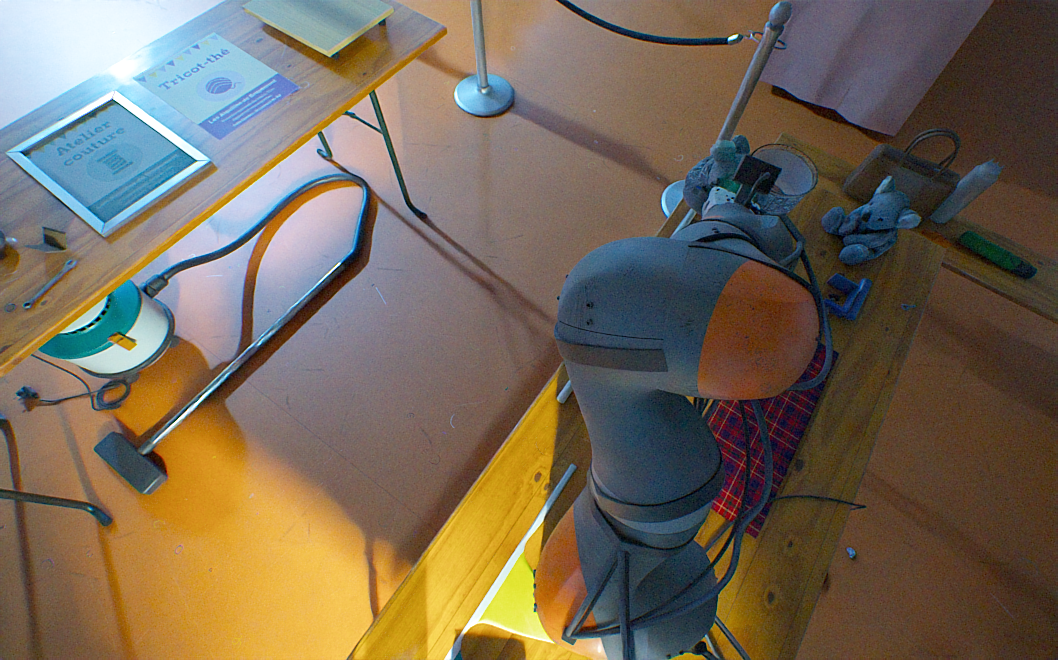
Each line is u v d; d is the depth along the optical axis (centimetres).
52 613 155.4
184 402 187.0
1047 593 171.4
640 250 42.2
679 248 41.8
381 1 171.1
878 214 126.4
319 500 173.8
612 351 42.3
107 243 128.8
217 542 166.4
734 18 311.0
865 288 128.7
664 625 58.5
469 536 101.6
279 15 165.8
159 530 167.2
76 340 163.5
